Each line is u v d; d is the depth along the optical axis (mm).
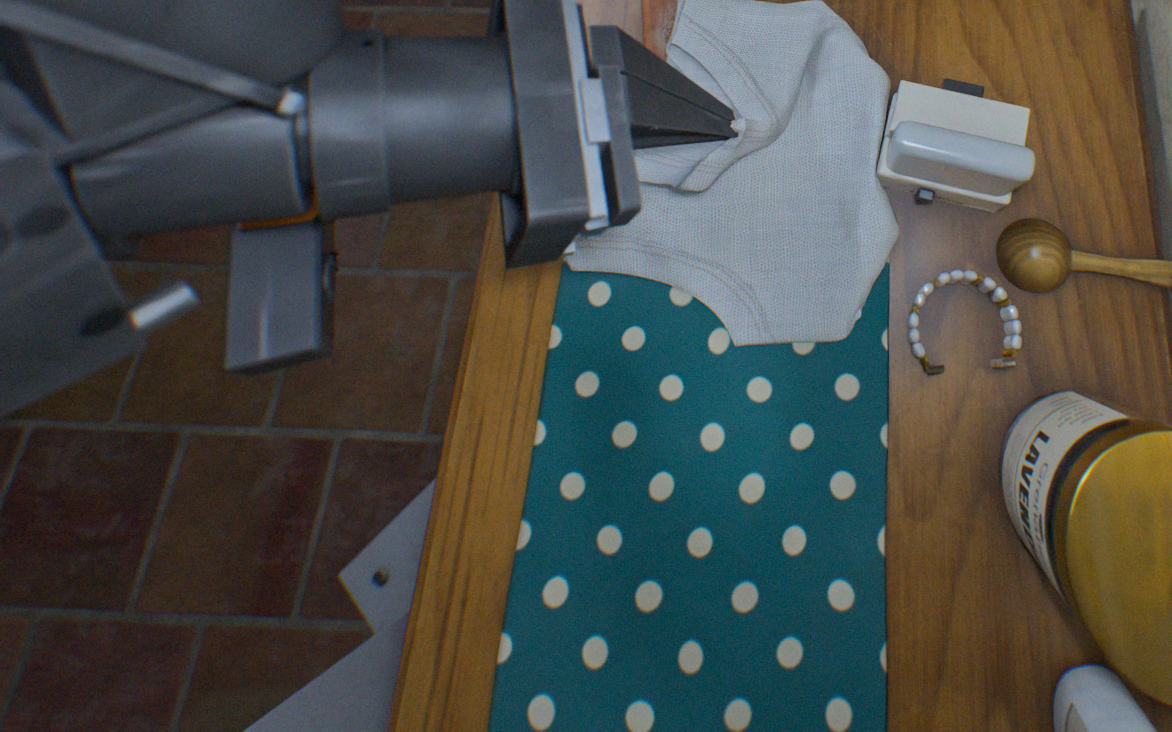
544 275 384
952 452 351
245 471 1025
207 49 144
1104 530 240
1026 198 395
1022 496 296
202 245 1141
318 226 240
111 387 1068
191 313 1104
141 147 159
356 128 182
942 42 429
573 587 332
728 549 337
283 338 221
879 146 373
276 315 223
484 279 384
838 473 347
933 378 363
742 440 353
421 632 328
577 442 353
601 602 330
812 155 384
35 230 127
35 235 127
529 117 203
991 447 352
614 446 353
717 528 340
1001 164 300
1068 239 387
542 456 351
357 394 1059
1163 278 371
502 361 369
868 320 372
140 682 939
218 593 972
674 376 364
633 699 317
